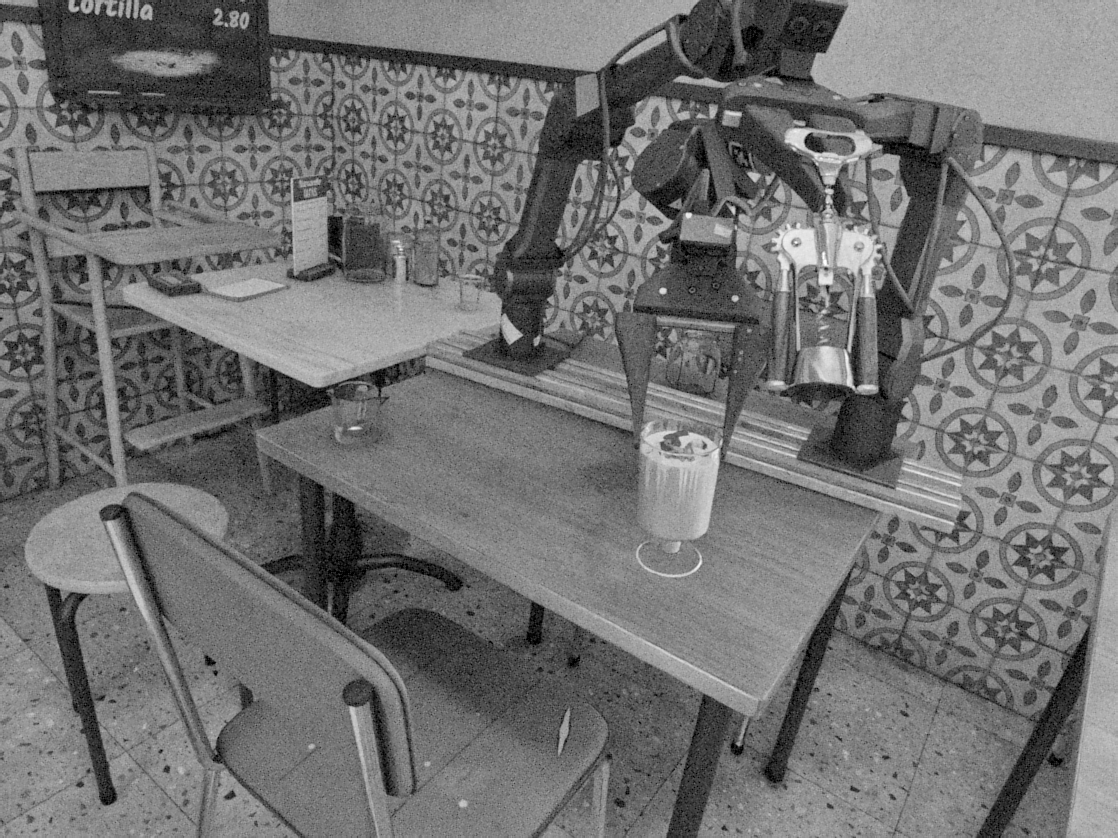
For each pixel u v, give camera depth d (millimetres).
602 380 1156
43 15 1662
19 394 1921
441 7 2054
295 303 1450
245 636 630
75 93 1770
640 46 1761
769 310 1597
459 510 841
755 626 717
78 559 1125
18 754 1299
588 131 899
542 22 1890
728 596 755
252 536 1972
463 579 1918
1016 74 1360
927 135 762
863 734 1594
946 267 1524
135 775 1295
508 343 1158
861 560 1816
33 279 1860
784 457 989
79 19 1731
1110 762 606
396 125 2274
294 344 1253
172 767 1320
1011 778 1186
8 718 1363
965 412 1583
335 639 539
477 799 837
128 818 1221
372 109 2313
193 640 723
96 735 1175
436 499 856
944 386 1592
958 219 1486
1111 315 1383
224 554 608
